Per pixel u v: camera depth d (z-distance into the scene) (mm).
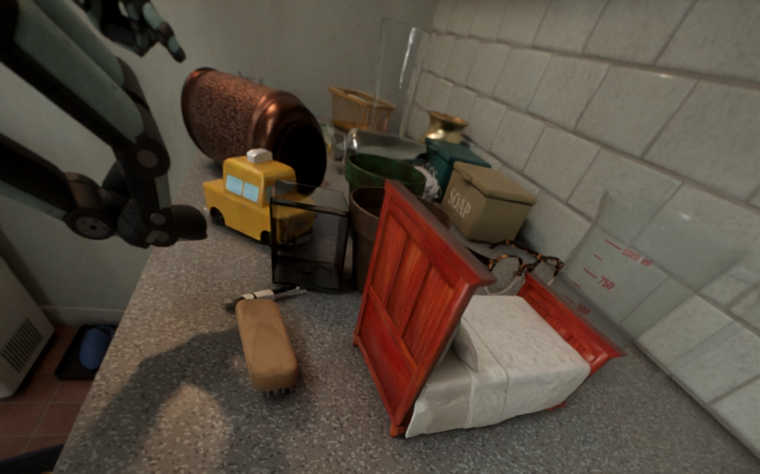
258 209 350
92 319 1391
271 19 823
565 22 490
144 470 184
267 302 257
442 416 223
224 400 227
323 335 297
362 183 370
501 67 627
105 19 546
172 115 932
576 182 482
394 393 227
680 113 357
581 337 256
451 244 147
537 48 544
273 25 832
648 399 340
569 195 495
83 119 139
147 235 208
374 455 223
